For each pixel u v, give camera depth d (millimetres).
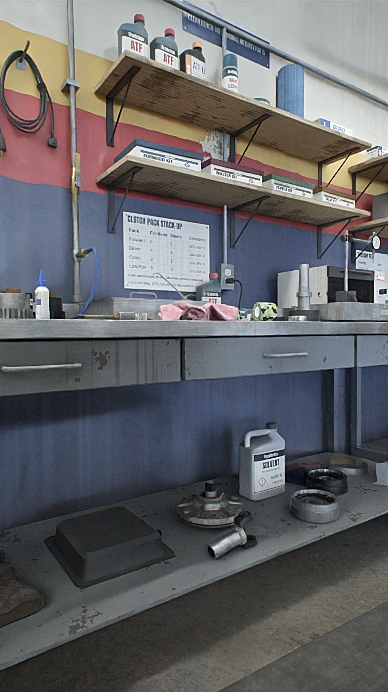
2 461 1525
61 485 1643
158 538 1305
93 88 1670
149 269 1817
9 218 1516
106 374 973
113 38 1709
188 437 1955
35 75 1534
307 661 1170
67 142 1620
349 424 2591
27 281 1554
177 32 1866
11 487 1544
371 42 2593
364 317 1505
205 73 1951
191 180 1660
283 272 2116
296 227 2298
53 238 1600
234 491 1829
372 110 2621
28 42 1436
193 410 1966
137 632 1296
